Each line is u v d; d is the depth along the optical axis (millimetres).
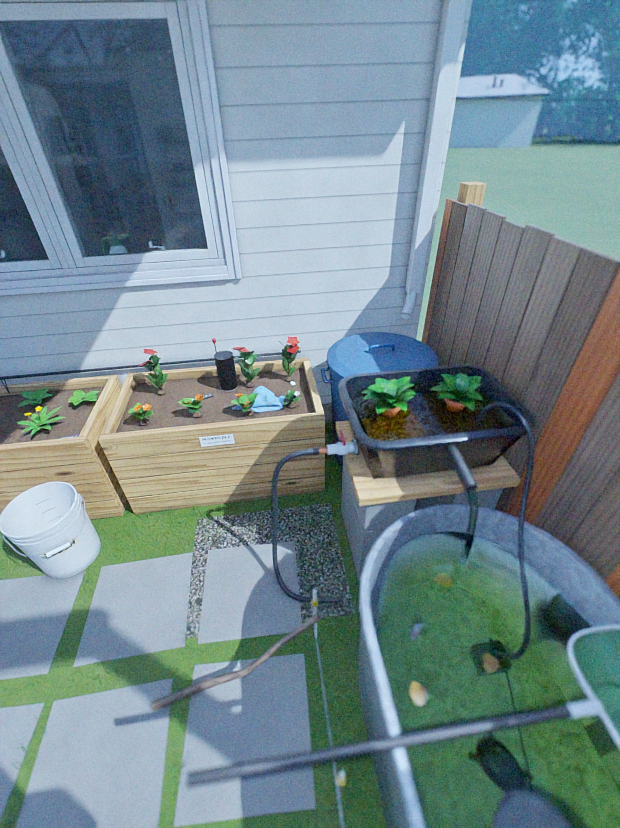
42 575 1792
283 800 1173
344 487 1825
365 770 1224
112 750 1279
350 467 1445
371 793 1182
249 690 1403
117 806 1173
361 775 1215
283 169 1704
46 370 2141
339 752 790
